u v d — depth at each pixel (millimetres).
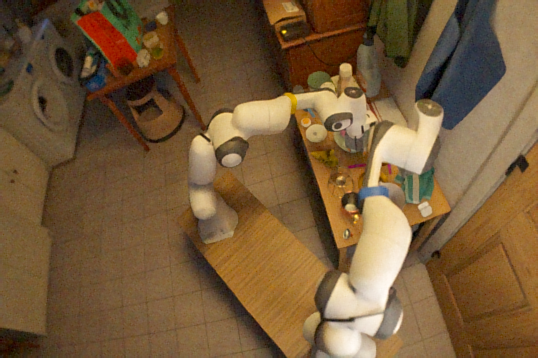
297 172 2120
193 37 3144
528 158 675
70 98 2830
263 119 984
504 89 702
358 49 1416
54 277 2161
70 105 2808
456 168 1083
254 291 1401
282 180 2117
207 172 1130
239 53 2836
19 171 2256
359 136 1164
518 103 662
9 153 2174
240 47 2877
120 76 1857
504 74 681
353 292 656
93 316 1946
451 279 1332
